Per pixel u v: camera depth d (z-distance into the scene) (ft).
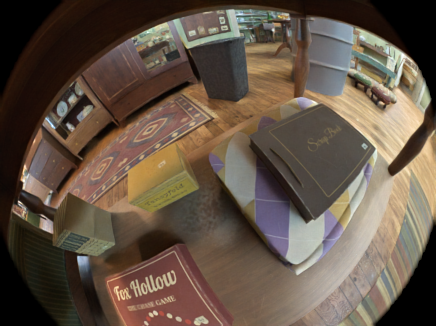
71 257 0.997
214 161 1.026
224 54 2.165
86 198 2.767
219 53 2.196
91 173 3.406
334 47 1.464
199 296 0.637
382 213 0.562
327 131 0.739
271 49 6.993
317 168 0.628
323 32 1.318
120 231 1.250
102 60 2.318
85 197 2.810
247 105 3.045
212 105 3.418
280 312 0.511
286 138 0.799
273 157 0.747
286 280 0.675
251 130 1.078
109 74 2.806
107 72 2.715
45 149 2.484
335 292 0.663
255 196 0.773
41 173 2.655
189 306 0.592
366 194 0.761
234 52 2.188
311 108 0.906
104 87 2.990
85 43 0.278
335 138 0.690
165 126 3.403
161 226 1.195
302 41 0.968
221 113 3.090
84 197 2.828
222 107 3.239
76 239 0.724
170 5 0.375
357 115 2.019
